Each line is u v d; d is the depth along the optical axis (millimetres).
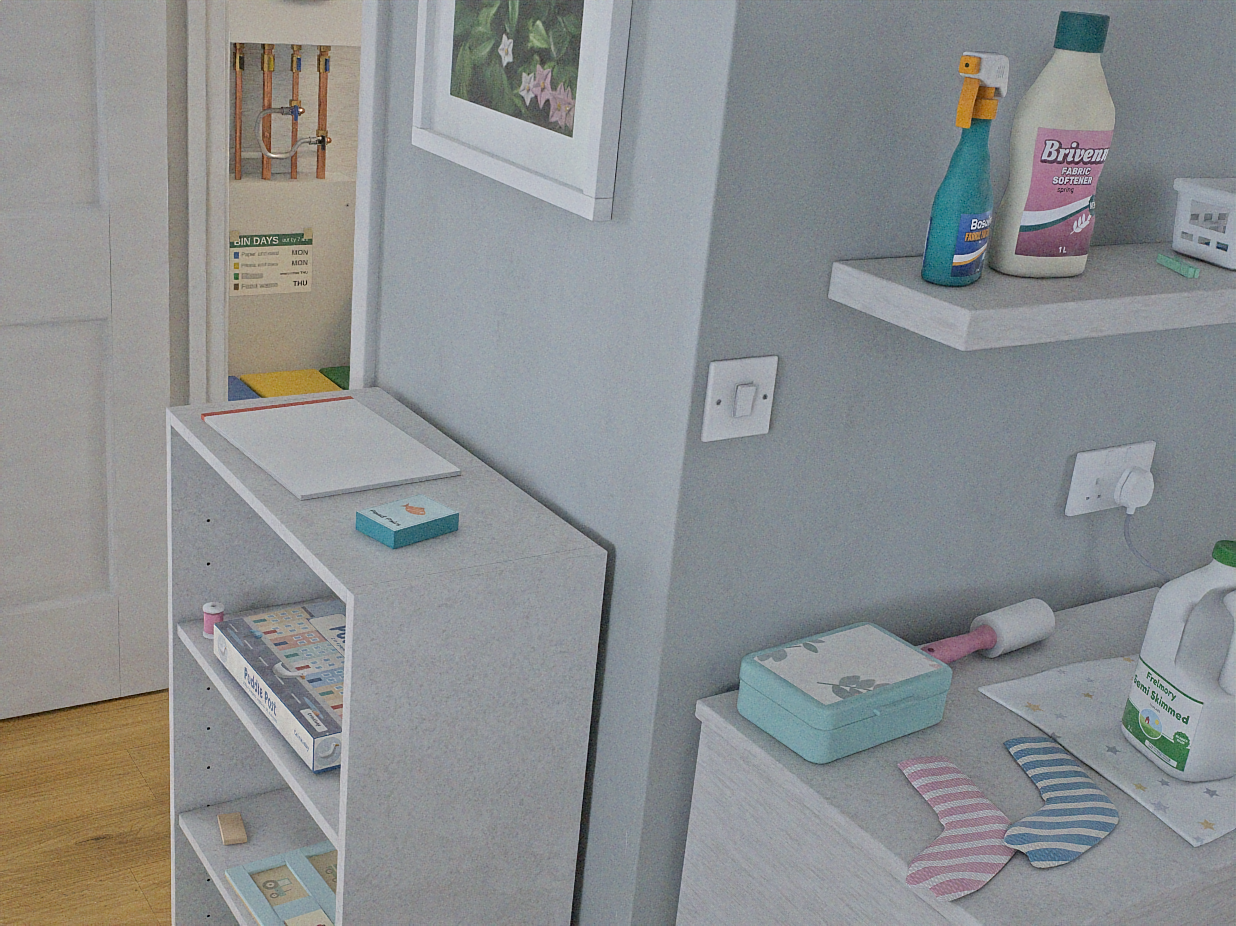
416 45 1899
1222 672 1557
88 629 3095
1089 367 1866
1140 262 1715
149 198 2858
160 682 3223
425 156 1969
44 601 3035
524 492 1806
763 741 1590
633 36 1546
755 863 1625
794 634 1742
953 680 1759
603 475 1693
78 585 3057
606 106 1565
